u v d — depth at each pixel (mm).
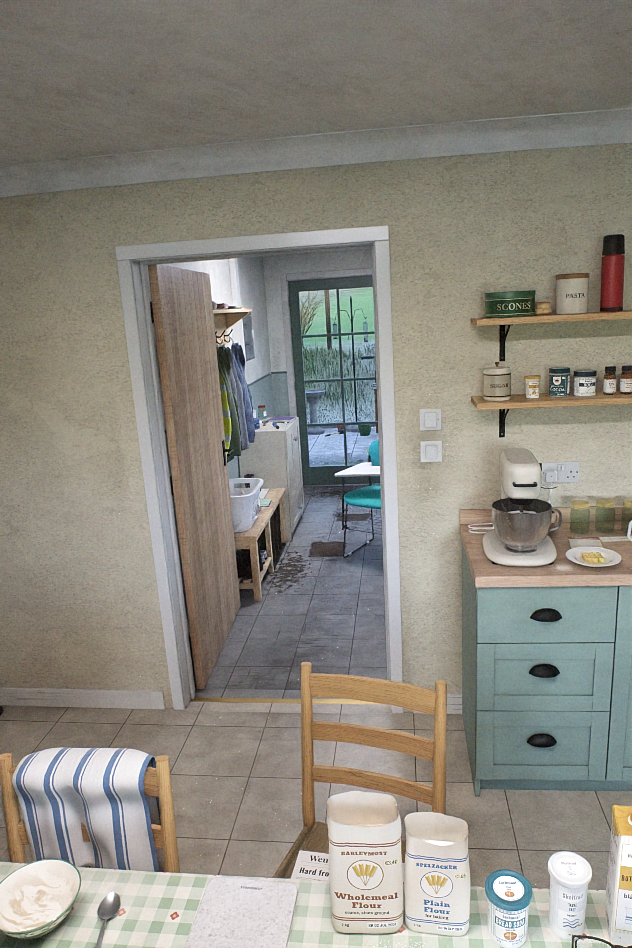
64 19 1333
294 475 5472
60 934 1141
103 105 1896
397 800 2468
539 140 2365
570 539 2461
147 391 2775
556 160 2384
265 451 5175
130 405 2797
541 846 2211
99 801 1366
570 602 2210
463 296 2538
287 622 3954
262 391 6256
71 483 2917
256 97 1920
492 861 2164
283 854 2249
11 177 2586
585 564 2198
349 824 1140
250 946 1082
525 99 2084
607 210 2406
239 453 4526
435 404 2653
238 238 2565
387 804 1126
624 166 2363
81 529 2967
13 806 1417
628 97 2108
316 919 1146
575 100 2118
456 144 2398
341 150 2441
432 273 2530
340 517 5872
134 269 2668
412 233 2503
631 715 2296
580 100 2121
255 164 2495
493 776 2408
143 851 1407
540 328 2535
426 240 2503
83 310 2718
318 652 3585
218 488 3735
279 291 6515
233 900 1173
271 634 3818
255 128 2248
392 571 2835
